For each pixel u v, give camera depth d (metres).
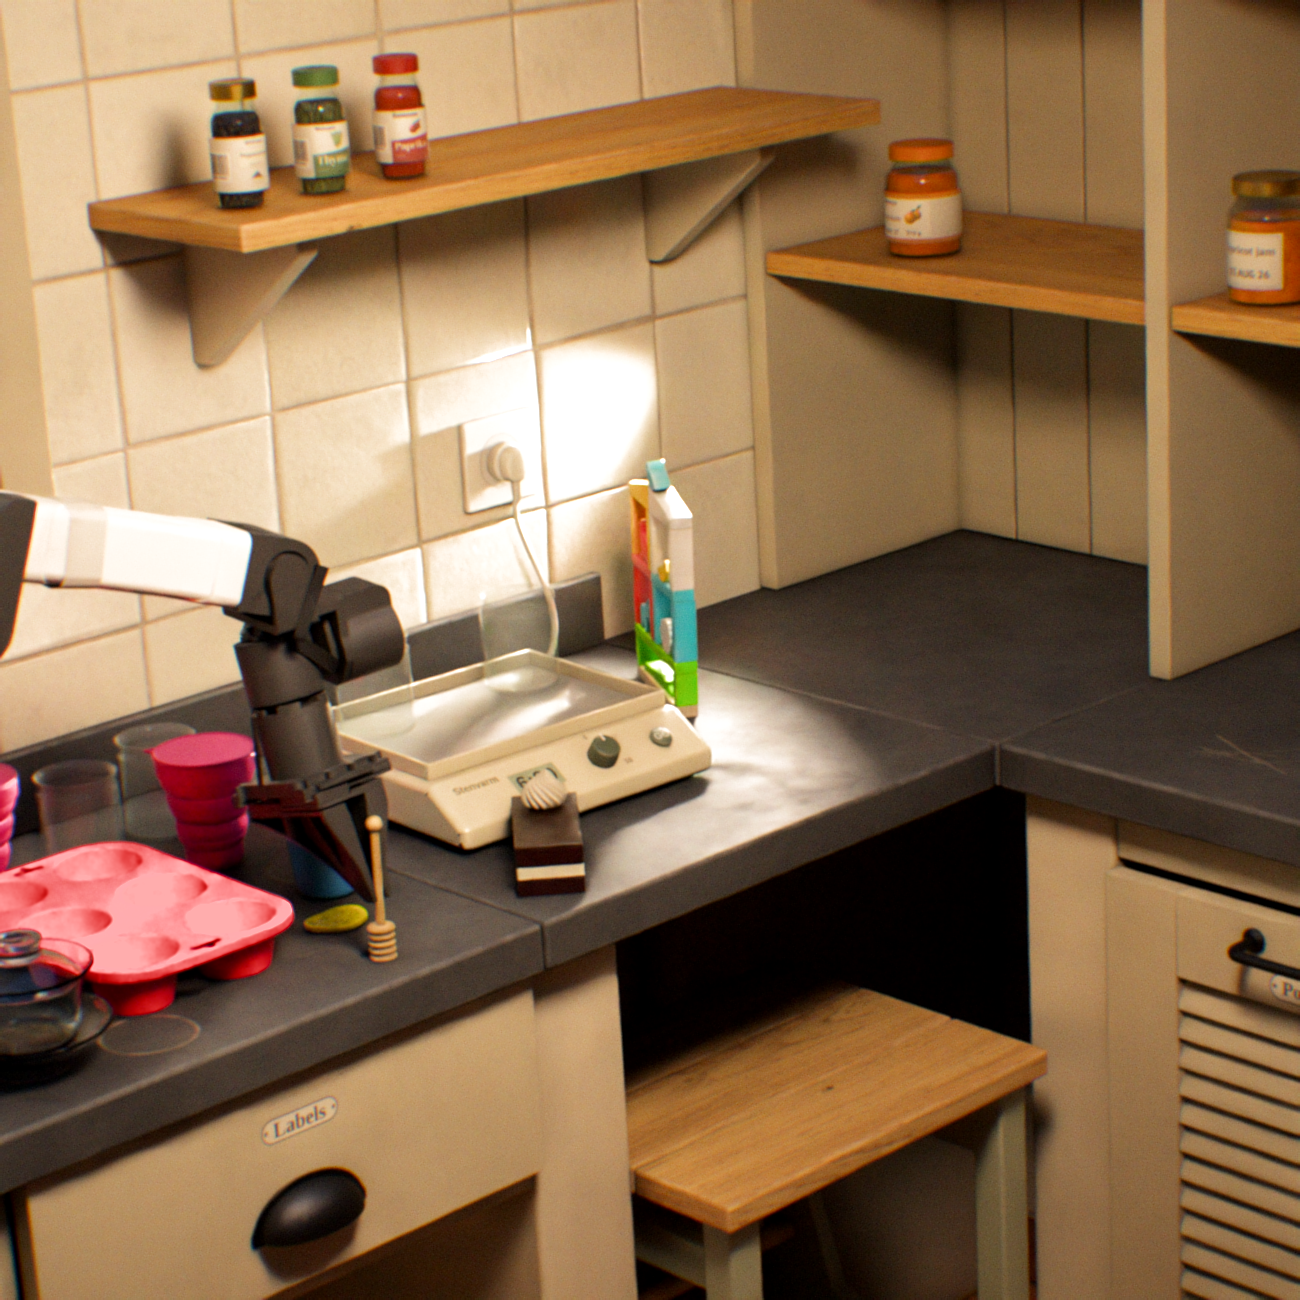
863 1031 2.928
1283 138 2.956
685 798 2.757
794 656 3.114
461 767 2.692
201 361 2.806
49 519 2.280
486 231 3.014
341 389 2.932
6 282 2.652
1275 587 3.072
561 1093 2.600
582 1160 2.630
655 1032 2.949
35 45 2.651
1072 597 3.250
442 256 2.983
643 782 2.756
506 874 2.611
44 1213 2.250
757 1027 2.948
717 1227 2.634
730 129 2.918
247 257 2.723
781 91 3.125
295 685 2.432
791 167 3.229
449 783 2.672
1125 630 3.139
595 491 3.169
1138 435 3.300
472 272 3.011
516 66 3.007
